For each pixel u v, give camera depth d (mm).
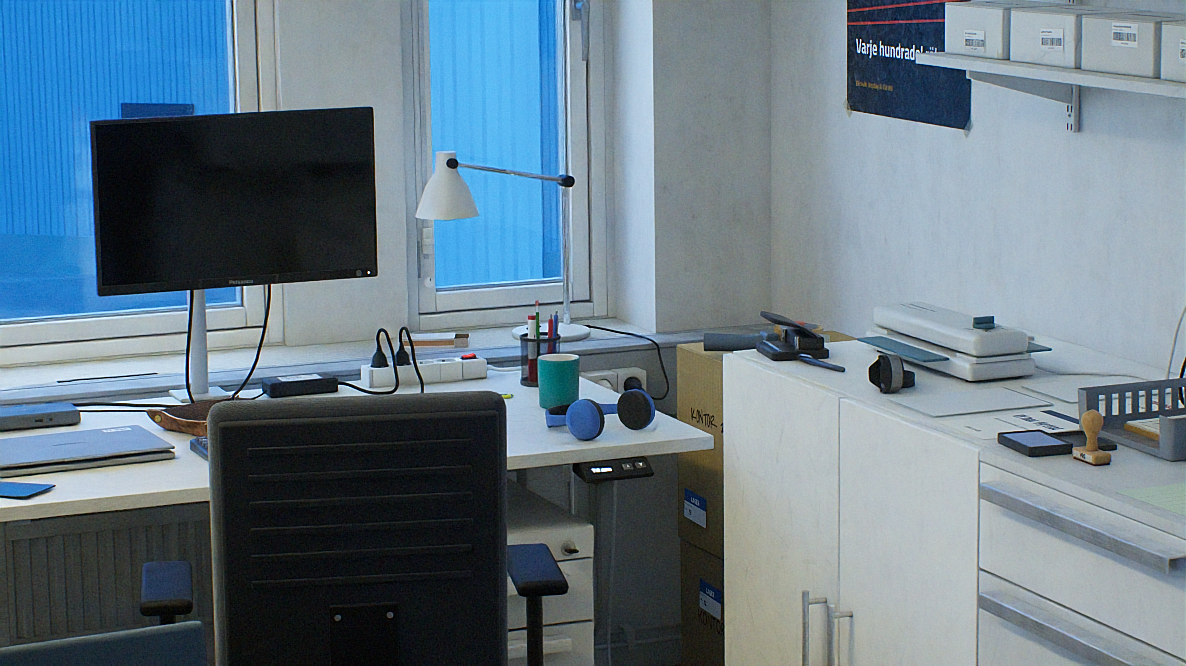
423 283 6065
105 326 5808
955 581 4231
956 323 4733
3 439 4950
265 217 5202
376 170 5940
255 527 3980
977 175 5265
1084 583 3890
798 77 5930
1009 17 4755
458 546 4031
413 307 6052
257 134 5172
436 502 4010
